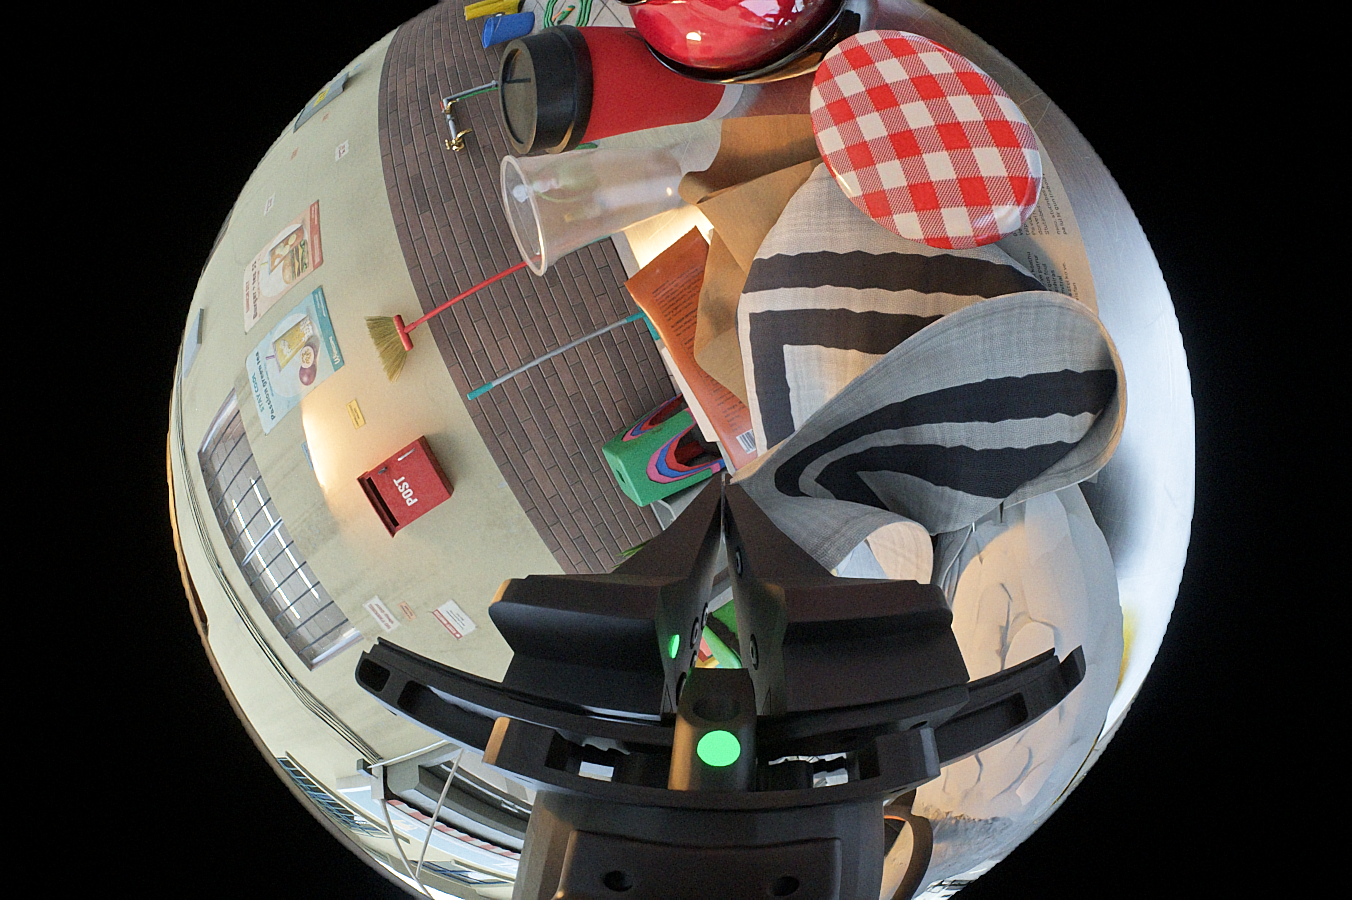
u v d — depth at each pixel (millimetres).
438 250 1165
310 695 969
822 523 108
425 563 1368
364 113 633
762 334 168
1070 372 73
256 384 788
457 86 884
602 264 1518
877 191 75
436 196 1085
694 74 93
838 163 78
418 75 697
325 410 1044
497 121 1090
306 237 770
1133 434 60
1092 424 72
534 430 1525
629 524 1819
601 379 1625
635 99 117
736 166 173
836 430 136
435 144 983
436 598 1408
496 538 1517
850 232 115
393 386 1197
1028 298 65
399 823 1073
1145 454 53
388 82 592
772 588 57
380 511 1148
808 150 138
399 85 663
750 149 164
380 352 1101
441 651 1439
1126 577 67
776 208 137
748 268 172
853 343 140
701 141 189
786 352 167
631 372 1684
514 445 1495
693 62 80
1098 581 55
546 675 55
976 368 99
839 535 101
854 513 108
